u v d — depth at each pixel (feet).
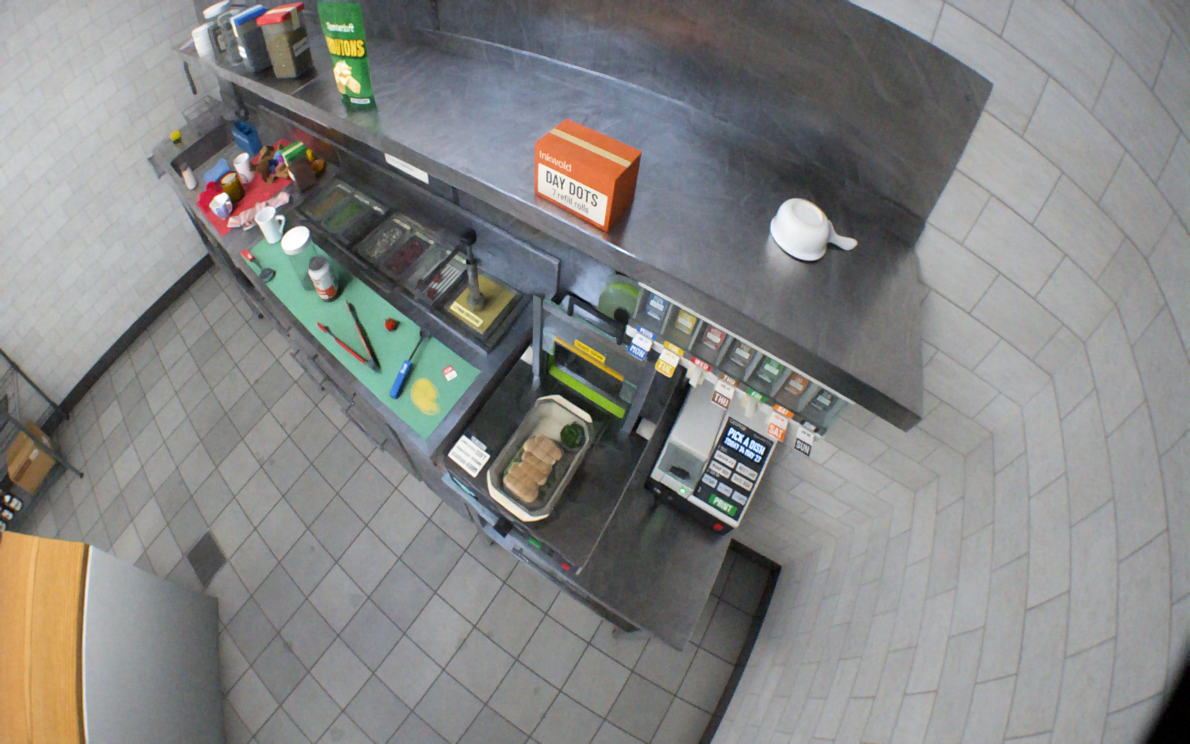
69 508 4.540
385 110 2.501
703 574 2.748
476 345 3.561
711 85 2.121
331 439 6.065
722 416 3.051
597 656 4.244
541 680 4.078
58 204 4.790
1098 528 0.571
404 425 3.143
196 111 6.830
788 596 3.827
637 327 1.944
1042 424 1.301
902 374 1.290
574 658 4.242
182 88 6.371
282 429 6.114
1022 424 1.503
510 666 4.192
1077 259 1.019
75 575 2.192
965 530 1.685
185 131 6.540
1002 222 1.339
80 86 4.516
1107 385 0.803
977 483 1.769
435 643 4.347
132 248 6.502
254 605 4.369
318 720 3.538
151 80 5.736
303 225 4.355
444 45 3.064
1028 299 1.346
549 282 3.944
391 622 4.478
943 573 1.698
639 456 2.975
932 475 2.333
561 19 2.434
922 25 1.244
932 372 2.021
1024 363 1.474
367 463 5.857
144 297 7.043
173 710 2.540
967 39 1.112
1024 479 1.305
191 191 5.198
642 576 2.783
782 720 2.414
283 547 4.955
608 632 4.429
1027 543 1.061
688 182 2.012
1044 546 0.916
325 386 5.740
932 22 1.202
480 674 4.122
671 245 1.735
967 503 1.790
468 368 3.467
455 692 3.965
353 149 4.926
